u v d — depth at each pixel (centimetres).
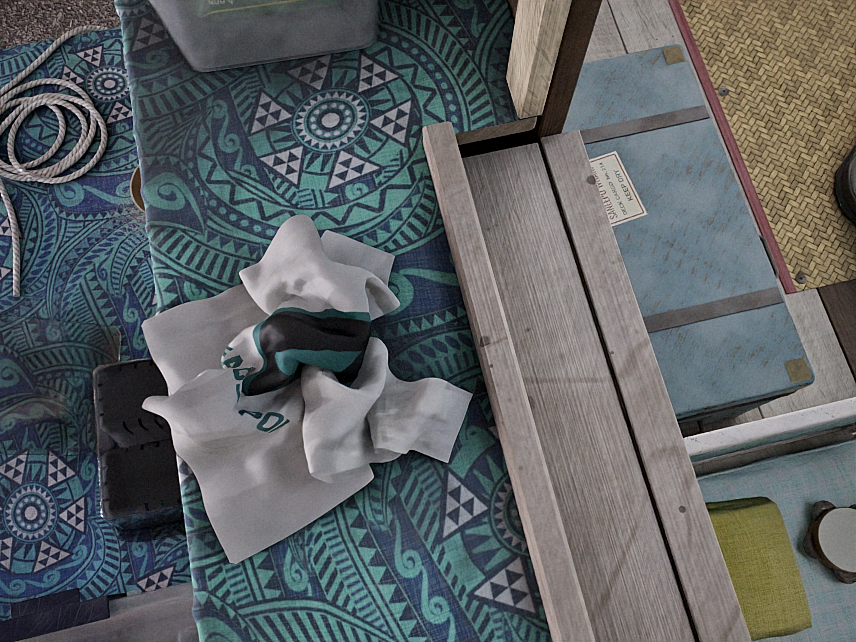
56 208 102.8
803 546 126.0
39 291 99.1
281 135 65.7
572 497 60.3
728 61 208.9
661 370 142.2
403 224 63.1
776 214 194.5
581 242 66.8
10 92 107.2
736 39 211.2
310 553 54.9
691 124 158.7
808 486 130.8
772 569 121.8
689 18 213.4
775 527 124.6
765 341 144.0
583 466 61.1
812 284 188.5
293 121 66.1
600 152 156.6
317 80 67.3
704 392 140.9
